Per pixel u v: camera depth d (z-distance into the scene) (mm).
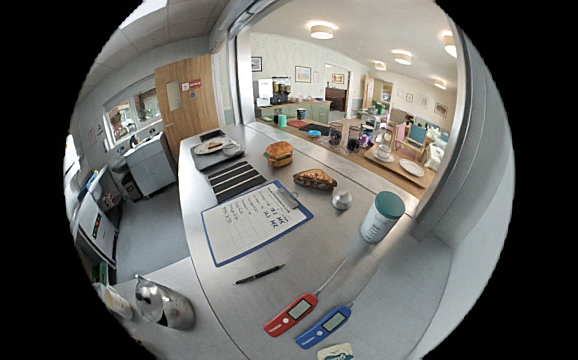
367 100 5126
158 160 1539
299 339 140
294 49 2535
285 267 303
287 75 2846
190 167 691
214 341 115
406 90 3820
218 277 265
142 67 881
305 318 194
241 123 1341
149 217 1347
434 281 165
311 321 186
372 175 602
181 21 587
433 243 271
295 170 645
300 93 3338
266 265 307
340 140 908
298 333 162
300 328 173
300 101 2979
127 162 1126
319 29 1463
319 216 434
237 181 583
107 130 831
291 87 3088
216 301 210
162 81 1235
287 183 571
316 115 3424
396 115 4246
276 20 1339
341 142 912
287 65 2696
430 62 1207
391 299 187
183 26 733
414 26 475
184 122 1852
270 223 411
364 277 259
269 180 588
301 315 189
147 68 974
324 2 734
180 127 1840
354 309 195
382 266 272
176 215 1465
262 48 2138
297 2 795
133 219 1231
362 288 236
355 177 593
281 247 350
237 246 343
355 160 718
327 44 2570
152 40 566
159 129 1711
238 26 579
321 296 236
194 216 421
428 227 268
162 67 1096
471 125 98
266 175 617
